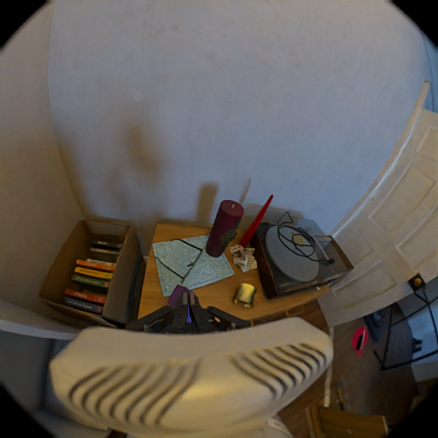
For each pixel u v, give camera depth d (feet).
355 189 2.030
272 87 0.897
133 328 0.253
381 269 1.744
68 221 1.245
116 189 1.450
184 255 1.508
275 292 1.186
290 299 1.380
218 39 0.554
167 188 1.590
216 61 0.709
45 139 0.607
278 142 1.333
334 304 2.758
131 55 0.520
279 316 2.867
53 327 0.339
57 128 0.686
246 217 2.160
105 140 1.009
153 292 1.089
